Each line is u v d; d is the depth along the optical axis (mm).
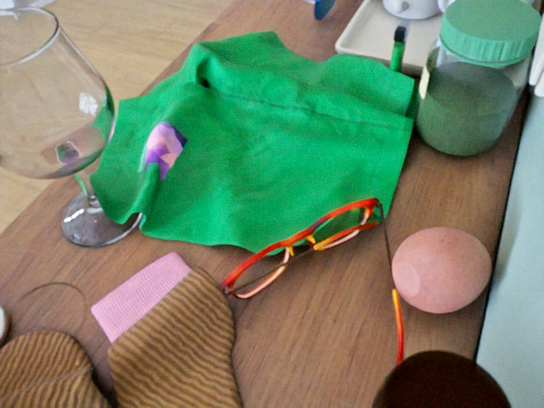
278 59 540
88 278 371
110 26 2276
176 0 2403
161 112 478
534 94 454
